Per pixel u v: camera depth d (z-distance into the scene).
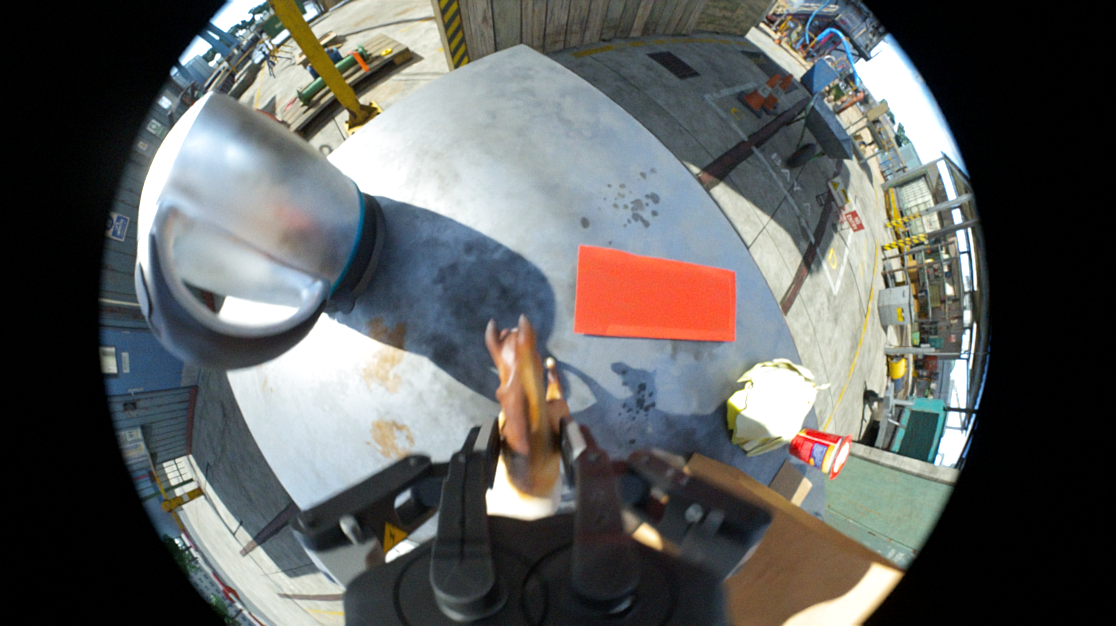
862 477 0.574
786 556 0.069
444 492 0.056
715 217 0.269
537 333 0.247
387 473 0.065
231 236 0.069
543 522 0.054
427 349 0.240
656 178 0.266
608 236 0.257
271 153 0.078
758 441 0.230
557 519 0.055
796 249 1.245
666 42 1.340
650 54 1.299
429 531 0.224
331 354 0.232
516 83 0.267
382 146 0.251
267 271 0.109
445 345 0.241
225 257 0.070
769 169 1.278
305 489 0.212
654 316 0.243
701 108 1.273
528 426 0.097
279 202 0.098
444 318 0.243
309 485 0.214
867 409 1.270
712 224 0.268
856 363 1.265
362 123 1.110
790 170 1.310
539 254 0.252
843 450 0.151
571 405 0.245
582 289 0.239
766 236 1.225
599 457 0.085
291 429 0.219
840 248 1.315
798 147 1.118
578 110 0.268
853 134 1.324
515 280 0.249
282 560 0.779
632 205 0.261
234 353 0.060
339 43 1.175
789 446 0.247
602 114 0.270
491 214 0.252
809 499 0.257
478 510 0.051
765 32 1.884
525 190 0.256
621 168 0.264
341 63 0.862
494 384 0.242
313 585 0.792
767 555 0.085
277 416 0.218
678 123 1.239
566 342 0.248
